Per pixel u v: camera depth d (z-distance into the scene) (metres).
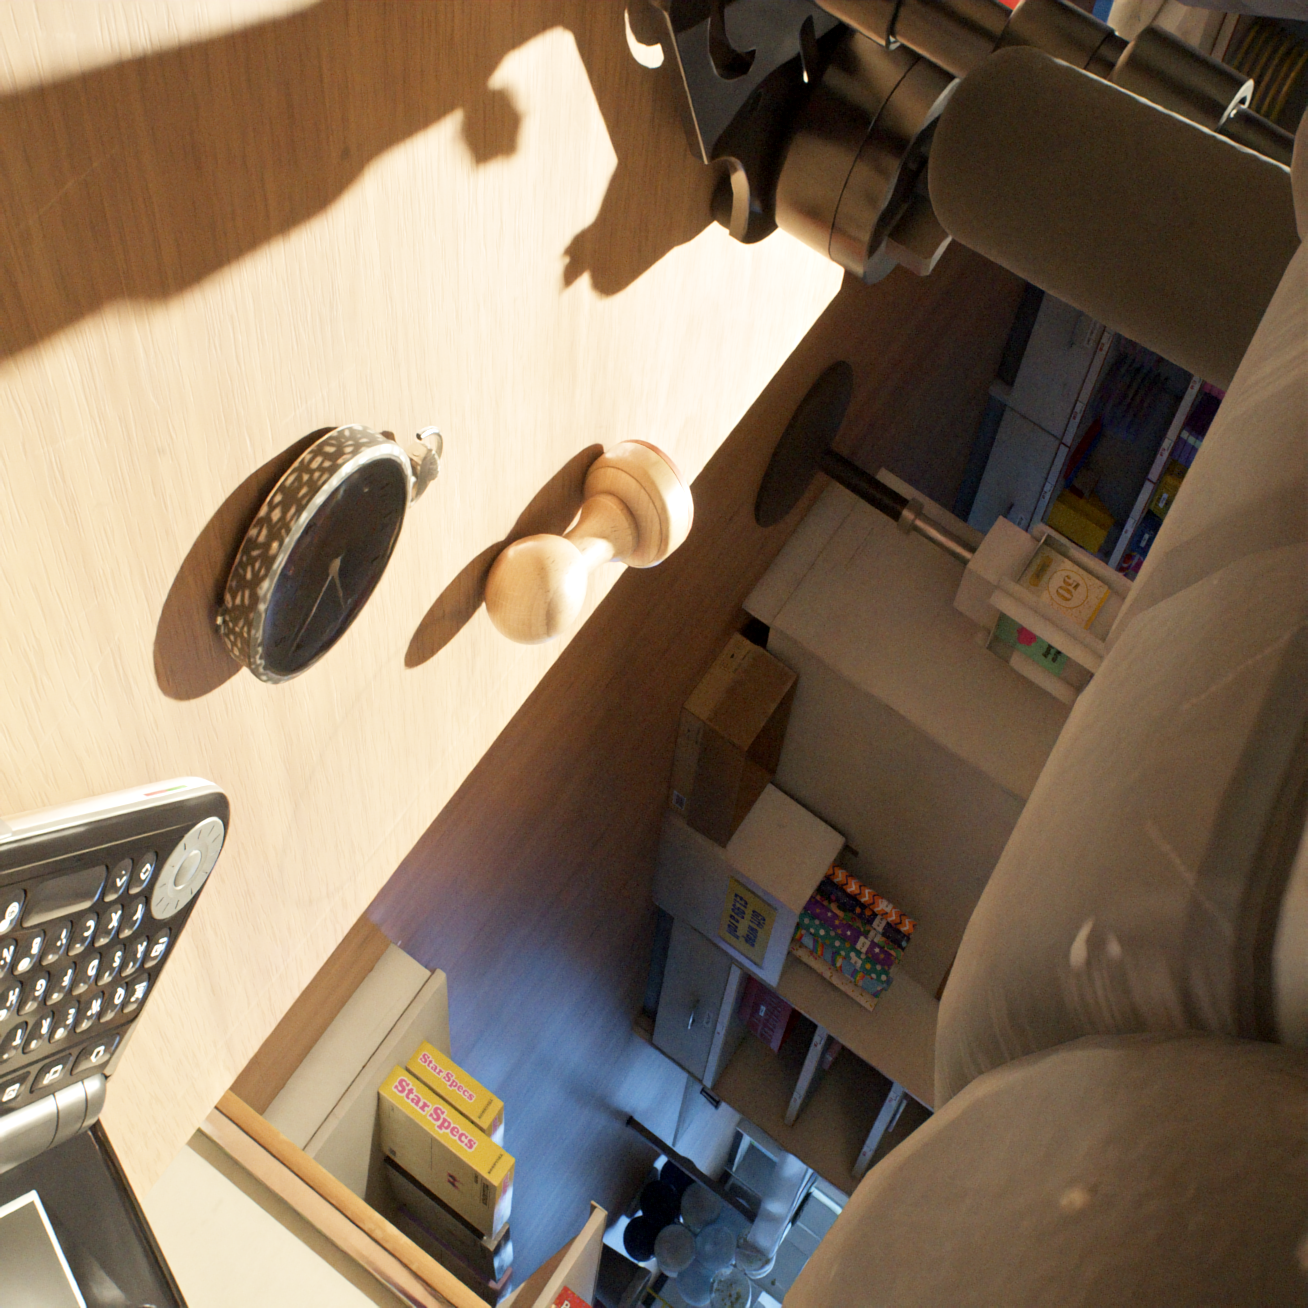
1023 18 0.387
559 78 0.384
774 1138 6.665
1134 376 6.357
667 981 6.305
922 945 5.643
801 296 0.614
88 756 0.354
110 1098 0.445
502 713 0.559
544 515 0.505
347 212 0.338
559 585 0.480
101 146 0.269
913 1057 5.756
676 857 5.569
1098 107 0.346
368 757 0.481
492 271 0.402
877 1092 6.768
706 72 0.413
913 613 5.009
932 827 5.154
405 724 0.492
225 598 0.363
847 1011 5.804
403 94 0.334
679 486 0.509
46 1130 0.373
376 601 0.436
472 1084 3.811
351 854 0.506
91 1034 0.377
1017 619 4.394
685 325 0.529
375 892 0.539
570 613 0.485
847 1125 6.707
